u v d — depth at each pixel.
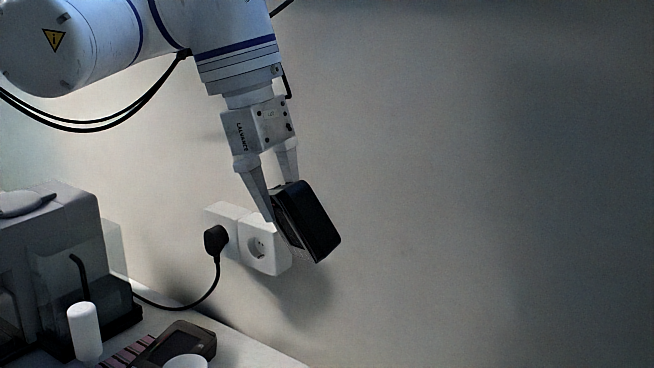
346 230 0.943
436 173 0.814
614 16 0.627
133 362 1.061
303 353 1.099
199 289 1.238
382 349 0.975
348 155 0.895
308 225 0.727
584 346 0.760
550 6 0.661
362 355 1.007
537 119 0.708
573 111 0.681
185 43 0.724
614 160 0.670
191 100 1.072
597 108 0.664
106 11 0.618
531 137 0.719
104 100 1.236
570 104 0.680
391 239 0.895
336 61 0.857
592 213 0.703
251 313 1.156
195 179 1.134
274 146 0.770
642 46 0.620
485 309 0.833
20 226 1.054
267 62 0.709
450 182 0.805
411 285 0.899
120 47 0.637
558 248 0.741
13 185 1.618
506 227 0.775
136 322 1.194
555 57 0.675
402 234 0.880
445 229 0.832
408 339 0.935
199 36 0.695
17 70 0.584
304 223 0.726
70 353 1.088
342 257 0.966
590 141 0.680
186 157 1.130
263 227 1.000
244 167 0.722
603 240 0.705
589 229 0.711
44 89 0.587
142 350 1.129
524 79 0.703
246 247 1.037
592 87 0.661
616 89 0.647
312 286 1.030
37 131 1.447
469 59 0.736
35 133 1.456
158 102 1.131
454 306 0.863
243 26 0.689
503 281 0.802
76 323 0.974
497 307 0.820
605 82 0.651
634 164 0.659
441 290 0.868
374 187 0.884
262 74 0.708
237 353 1.118
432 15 0.748
